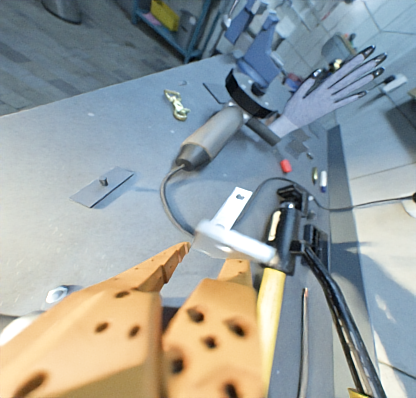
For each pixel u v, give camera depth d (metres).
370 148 0.556
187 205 0.235
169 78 0.324
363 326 0.271
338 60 0.744
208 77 0.409
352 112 0.818
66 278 0.142
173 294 0.182
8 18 1.037
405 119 0.530
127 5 1.658
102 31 1.426
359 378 0.115
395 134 0.518
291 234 0.256
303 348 0.242
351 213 0.428
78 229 0.160
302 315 0.269
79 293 0.052
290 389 0.212
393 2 1.326
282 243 0.246
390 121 0.575
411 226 0.325
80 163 0.183
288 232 0.258
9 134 0.159
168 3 1.774
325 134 0.811
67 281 0.142
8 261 0.129
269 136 0.374
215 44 0.538
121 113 0.235
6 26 1.013
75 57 1.187
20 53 0.996
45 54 1.077
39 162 0.163
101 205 0.178
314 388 0.232
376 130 0.596
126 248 0.175
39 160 0.164
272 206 0.344
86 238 0.160
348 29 1.524
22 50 1.009
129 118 0.239
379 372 0.232
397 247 0.319
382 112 0.642
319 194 0.496
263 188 0.352
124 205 0.190
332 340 0.287
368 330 0.264
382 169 0.465
